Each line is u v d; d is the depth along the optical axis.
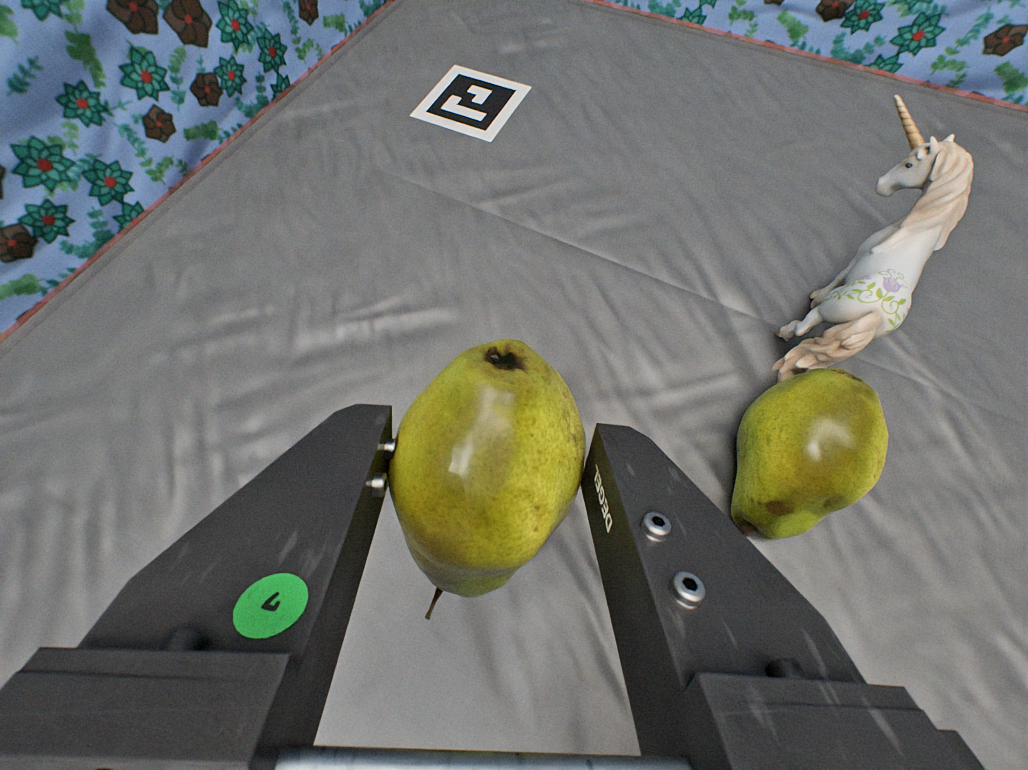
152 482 0.261
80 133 0.296
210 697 0.058
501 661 0.218
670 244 0.327
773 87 0.401
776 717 0.064
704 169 0.359
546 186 0.356
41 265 0.308
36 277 0.308
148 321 0.310
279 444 0.269
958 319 0.293
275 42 0.386
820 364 0.237
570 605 0.228
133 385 0.289
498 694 0.212
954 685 0.209
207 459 0.266
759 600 0.088
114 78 0.300
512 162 0.369
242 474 0.262
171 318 0.311
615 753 0.202
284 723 0.064
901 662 0.213
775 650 0.079
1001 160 0.354
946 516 0.241
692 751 0.067
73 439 0.274
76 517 0.254
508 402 0.113
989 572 0.229
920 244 0.228
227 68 0.360
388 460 0.132
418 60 0.434
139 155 0.332
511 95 0.406
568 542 0.241
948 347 0.285
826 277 0.310
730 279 0.312
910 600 0.224
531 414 0.114
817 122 0.379
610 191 0.351
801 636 0.082
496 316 0.304
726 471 0.255
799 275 0.312
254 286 0.321
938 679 0.210
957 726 0.202
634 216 0.340
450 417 0.113
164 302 0.317
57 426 0.278
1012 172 0.348
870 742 0.063
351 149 0.381
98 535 0.249
